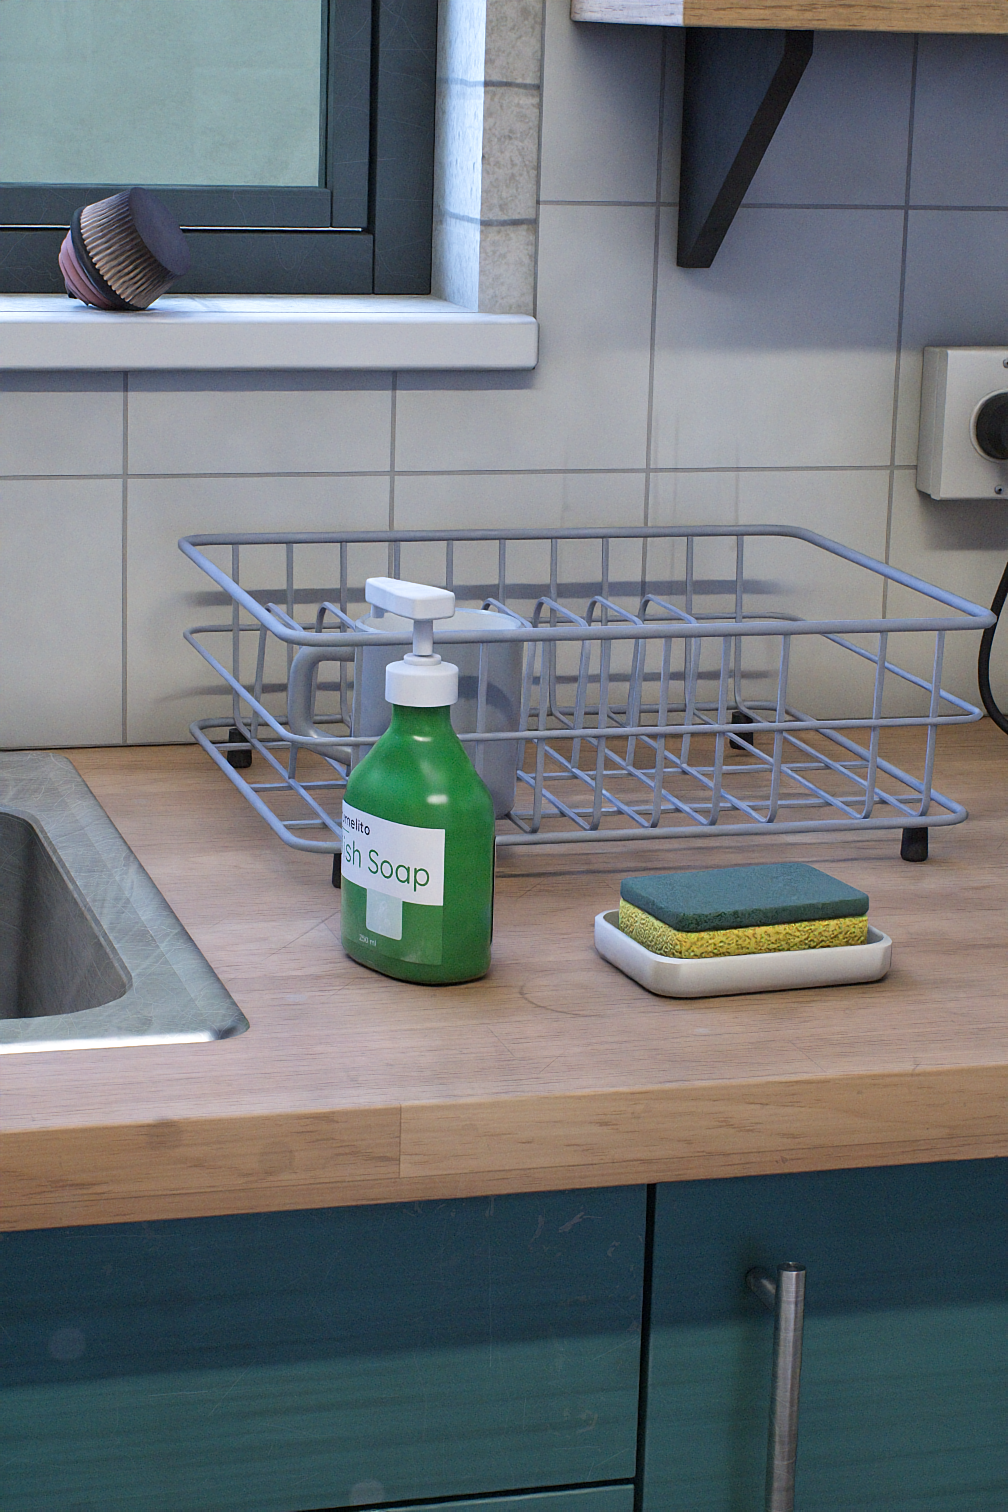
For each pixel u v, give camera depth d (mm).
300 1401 1316
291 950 1453
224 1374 1304
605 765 1821
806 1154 1310
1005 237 1908
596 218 1837
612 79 1822
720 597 1909
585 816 1635
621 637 1550
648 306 1857
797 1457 1386
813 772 1819
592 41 1814
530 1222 1327
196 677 1832
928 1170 1373
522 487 1860
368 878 1415
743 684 1925
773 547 1911
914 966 1457
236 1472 1315
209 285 1894
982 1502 1417
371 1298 1315
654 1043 1339
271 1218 1295
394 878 1401
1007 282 1914
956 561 1945
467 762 1406
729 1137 1298
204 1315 1296
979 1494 1415
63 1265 1275
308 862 1600
